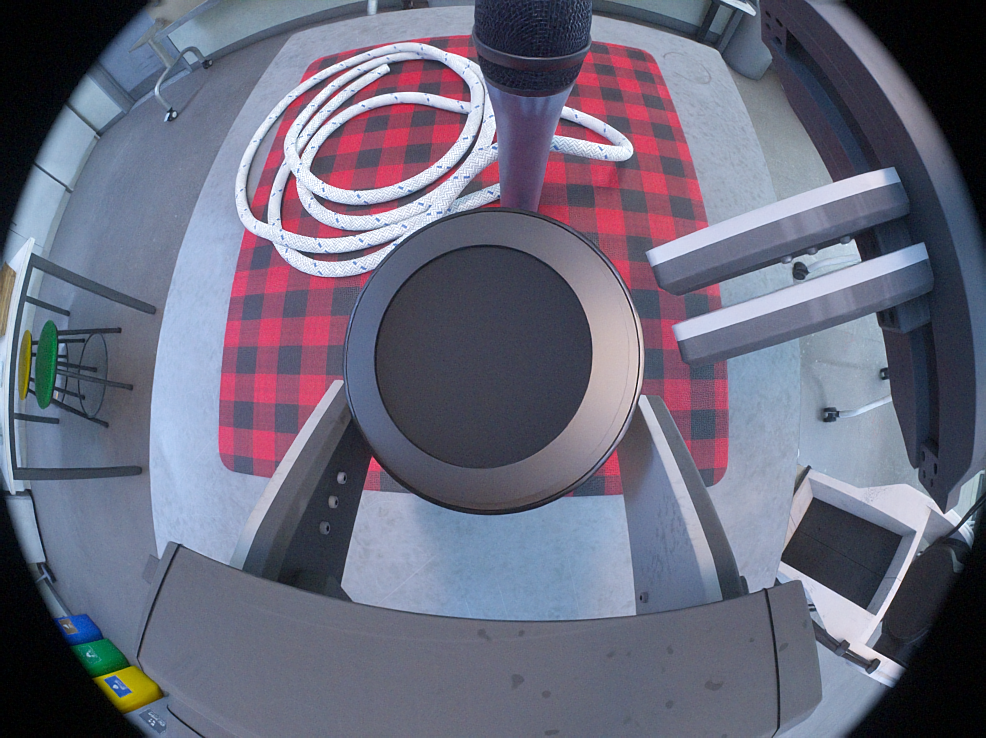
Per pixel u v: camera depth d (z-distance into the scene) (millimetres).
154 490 235
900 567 141
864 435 921
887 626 126
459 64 260
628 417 72
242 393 243
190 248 262
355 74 273
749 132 270
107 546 895
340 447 79
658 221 254
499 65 110
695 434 236
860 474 903
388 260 81
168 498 235
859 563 202
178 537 230
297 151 260
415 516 234
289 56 294
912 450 50
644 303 247
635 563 79
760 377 241
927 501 144
